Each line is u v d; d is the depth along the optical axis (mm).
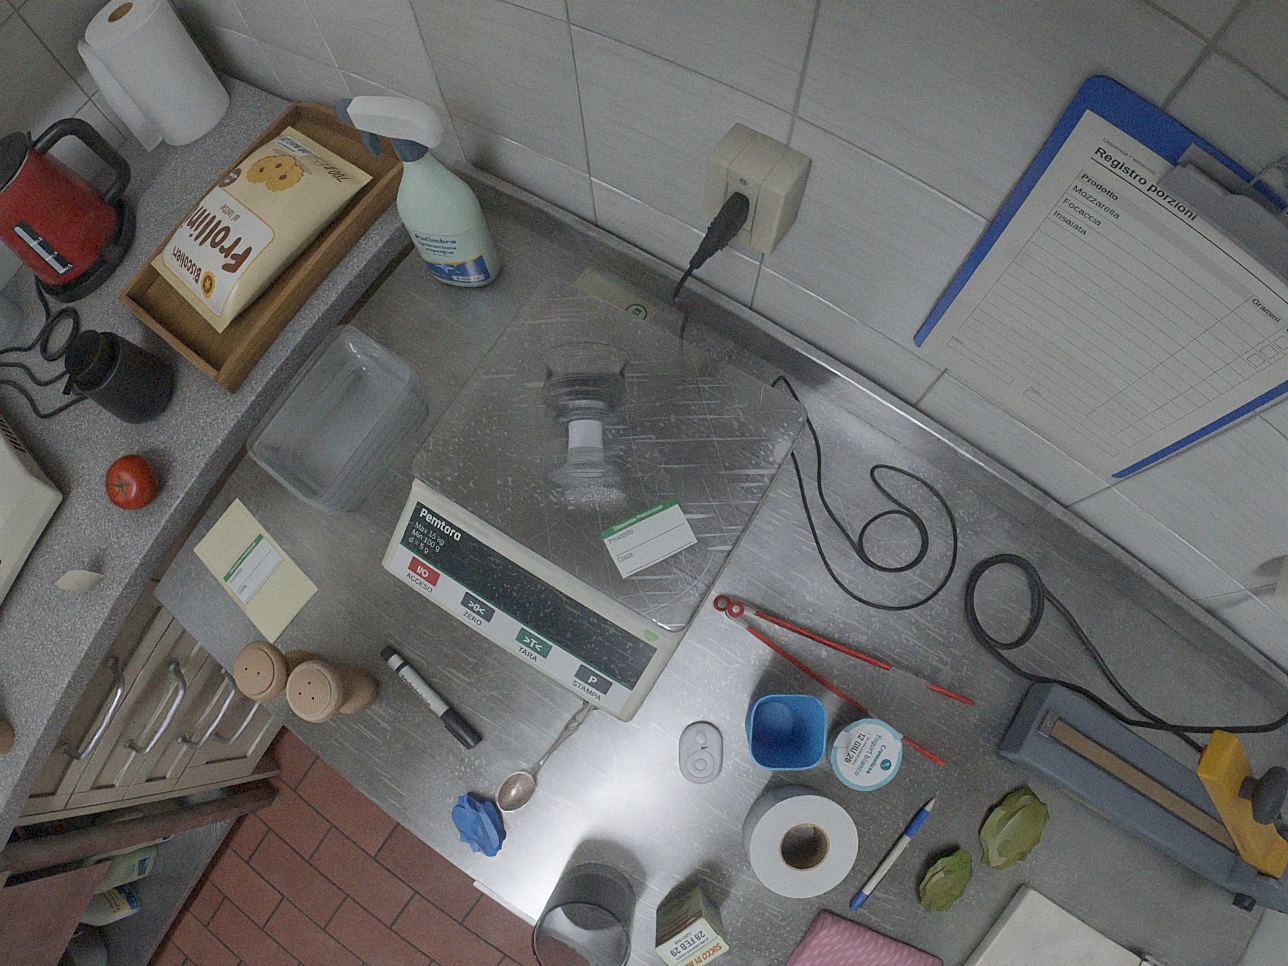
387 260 802
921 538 684
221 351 731
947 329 526
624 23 450
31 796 681
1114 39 256
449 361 750
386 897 1357
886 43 348
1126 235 339
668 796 622
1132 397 443
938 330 534
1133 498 563
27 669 634
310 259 731
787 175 467
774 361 731
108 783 848
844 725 616
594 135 603
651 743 636
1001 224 399
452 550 635
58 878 714
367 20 610
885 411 676
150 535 680
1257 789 365
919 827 598
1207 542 531
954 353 546
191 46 744
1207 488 478
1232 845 521
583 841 610
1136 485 545
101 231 745
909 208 459
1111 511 604
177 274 730
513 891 596
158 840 1139
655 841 610
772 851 551
